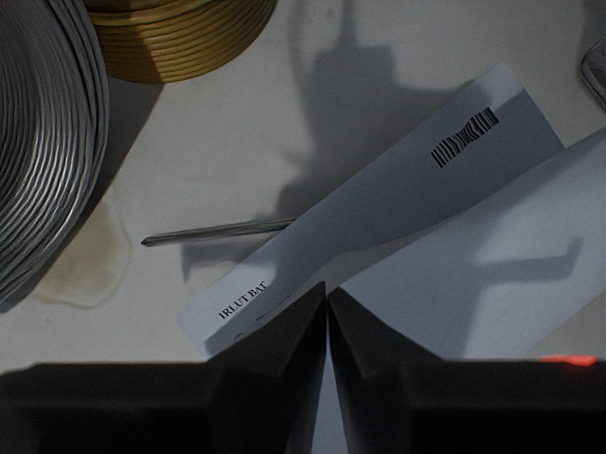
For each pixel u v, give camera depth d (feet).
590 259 0.473
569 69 0.728
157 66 0.675
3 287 0.569
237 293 0.627
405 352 0.200
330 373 0.525
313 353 0.268
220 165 0.690
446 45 0.742
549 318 0.510
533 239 0.441
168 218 0.668
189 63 0.688
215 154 0.695
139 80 0.717
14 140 0.598
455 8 0.761
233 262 0.649
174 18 0.586
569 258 0.468
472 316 0.495
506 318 0.500
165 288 0.640
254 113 0.713
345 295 0.309
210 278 0.643
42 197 0.593
